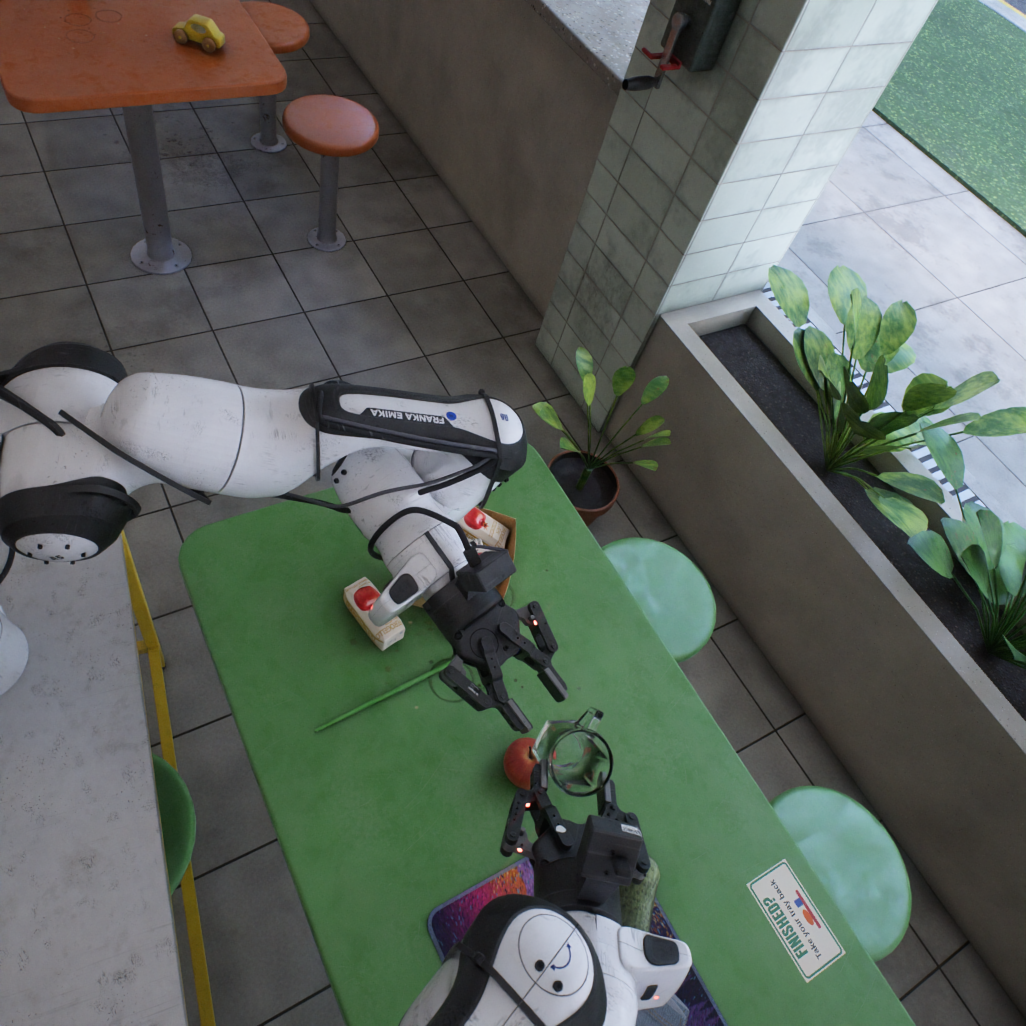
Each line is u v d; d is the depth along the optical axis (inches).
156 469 28.62
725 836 44.05
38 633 47.79
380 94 134.77
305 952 62.45
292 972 61.54
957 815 69.94
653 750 46.10
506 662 47.47
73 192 106.95
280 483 30.88
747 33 64.73
